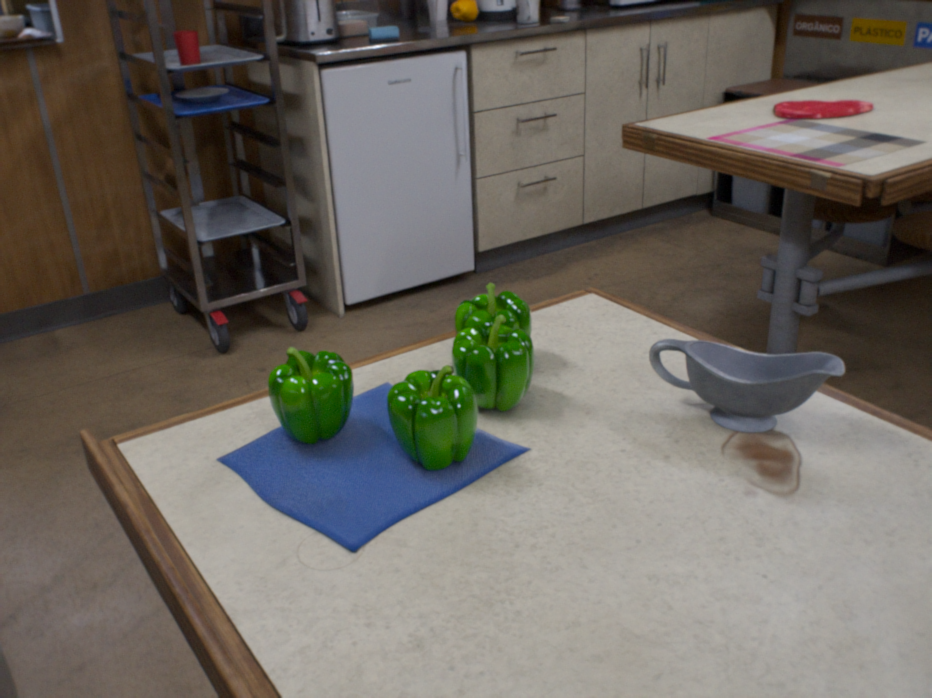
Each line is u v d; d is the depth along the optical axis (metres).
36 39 2.838
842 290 2.434
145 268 3.358
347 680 0.698
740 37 3.873
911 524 0.842
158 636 1.822
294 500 0.915
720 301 3.228
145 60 2.755
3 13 3.935
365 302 3.353
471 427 0.933
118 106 3.114
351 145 3.018
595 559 0.816
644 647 0.717
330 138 2.970
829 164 1.974
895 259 3.473
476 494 0.914
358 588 0.793
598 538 0.842
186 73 3.203
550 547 0.833
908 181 1.910
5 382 2.879
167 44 3.001
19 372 2.940
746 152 2.113
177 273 3.188
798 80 3.963
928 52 3.484
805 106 2.441
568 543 0.838
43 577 2.003
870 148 2.084
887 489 0.893
